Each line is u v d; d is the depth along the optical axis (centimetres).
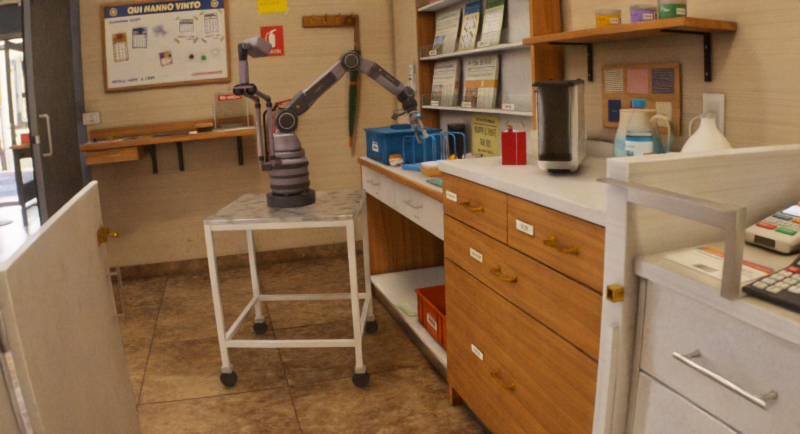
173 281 380.0
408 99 253.2
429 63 329.0
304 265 407.4
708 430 81.6
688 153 101.3
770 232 94.1
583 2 195.2
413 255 345.5
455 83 297.6
